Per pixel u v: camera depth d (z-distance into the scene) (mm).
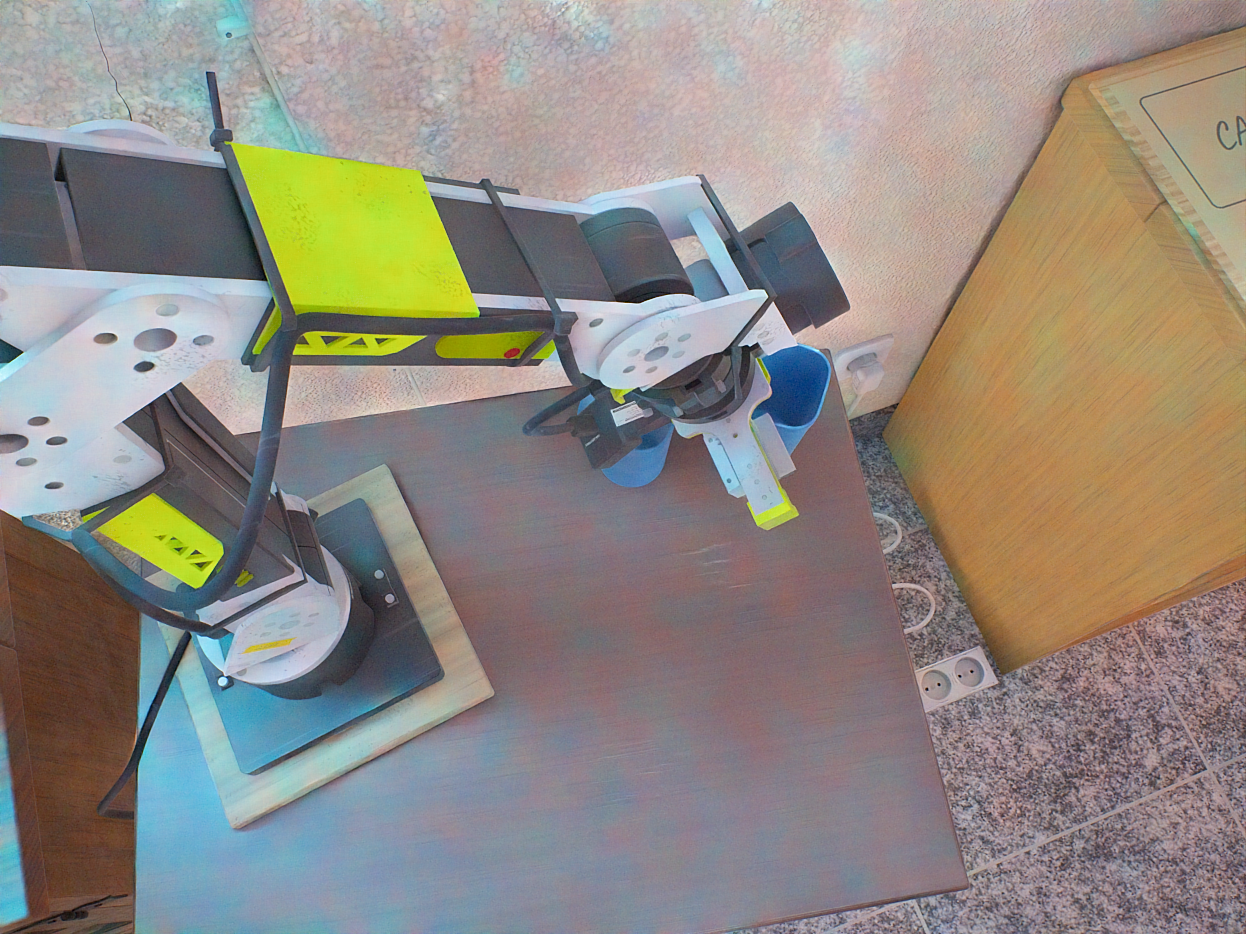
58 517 929
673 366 451
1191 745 1370
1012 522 1231
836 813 646
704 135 687
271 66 511
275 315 302
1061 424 1052
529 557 715
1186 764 1360
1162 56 846
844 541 717
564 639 692
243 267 304
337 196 340
